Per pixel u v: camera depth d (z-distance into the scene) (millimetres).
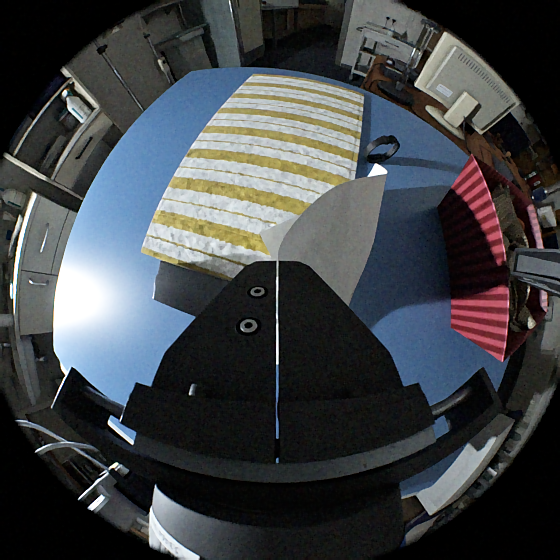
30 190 263
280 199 256
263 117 276
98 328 248
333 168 261
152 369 240
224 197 259
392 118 281
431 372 227
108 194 276
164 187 270
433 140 275
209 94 298
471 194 152
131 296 252
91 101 293
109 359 241
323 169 261
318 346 52
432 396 221
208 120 285
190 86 310
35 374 286
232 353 50
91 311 251
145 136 290
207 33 518
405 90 342
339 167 261
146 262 257
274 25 884
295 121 273
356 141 267
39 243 346
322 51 1386
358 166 265
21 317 249
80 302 254
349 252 200
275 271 87
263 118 276
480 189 130
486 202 125
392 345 236
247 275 85
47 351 599
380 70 389
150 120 298
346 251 199
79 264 263
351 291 218
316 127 271
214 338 54
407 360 232
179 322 247
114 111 620
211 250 251
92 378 236
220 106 290
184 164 269
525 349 773
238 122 276
